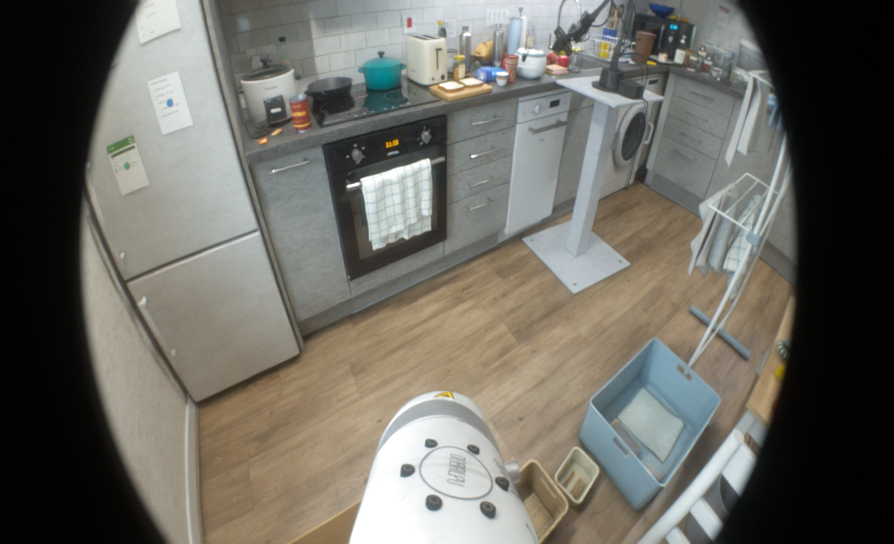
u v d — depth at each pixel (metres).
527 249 2.248
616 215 2.541
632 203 2.673
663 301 1.862
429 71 1.649
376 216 1.447
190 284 1.174
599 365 1.574
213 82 0.958
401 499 0.104
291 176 1.293
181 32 0.849
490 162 1.839
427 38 1.656
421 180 1.507
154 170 0.957
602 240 2.285
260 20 1.437
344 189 1.394
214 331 1.306
